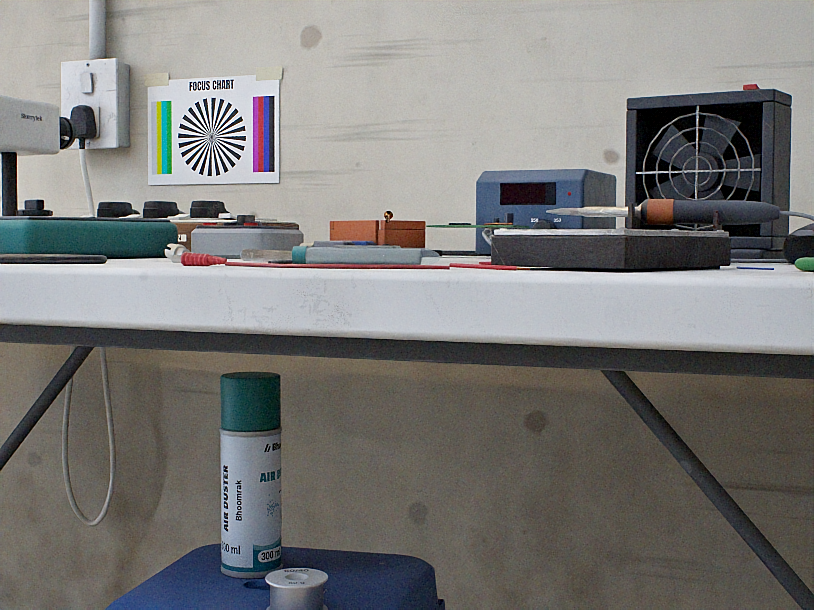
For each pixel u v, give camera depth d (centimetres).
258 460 102.9
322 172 152.2
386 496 151.6
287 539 157.4
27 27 168.0
